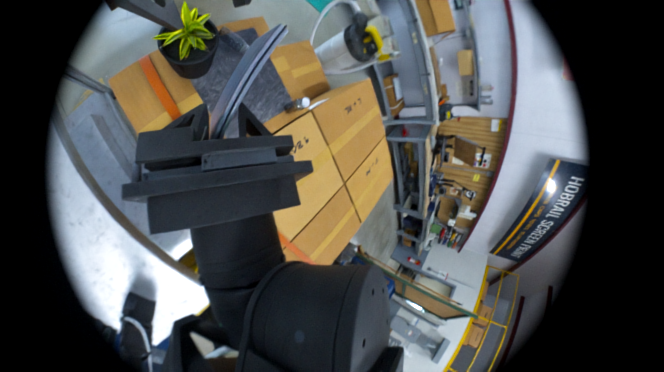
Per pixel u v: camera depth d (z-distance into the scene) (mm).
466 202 2316
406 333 2114
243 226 68
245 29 304
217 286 54
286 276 57
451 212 2750
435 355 1394
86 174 142
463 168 2046
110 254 168
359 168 734
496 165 1535
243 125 100
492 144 1458
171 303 275
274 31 79
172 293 282
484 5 587
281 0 915
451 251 3148
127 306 147
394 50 1422
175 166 64
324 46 920
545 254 992
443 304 985
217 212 61
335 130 587
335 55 891
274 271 61
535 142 907
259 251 69
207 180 59
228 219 62
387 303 57
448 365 1115
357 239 2316
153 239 472
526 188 1221
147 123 215
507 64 805
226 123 97
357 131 679
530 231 1191
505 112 1121
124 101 169
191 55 188
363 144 726
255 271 63
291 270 62
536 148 919
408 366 1504
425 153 1760
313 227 593
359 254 1771
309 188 547
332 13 1288
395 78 1742
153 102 215
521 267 1583
